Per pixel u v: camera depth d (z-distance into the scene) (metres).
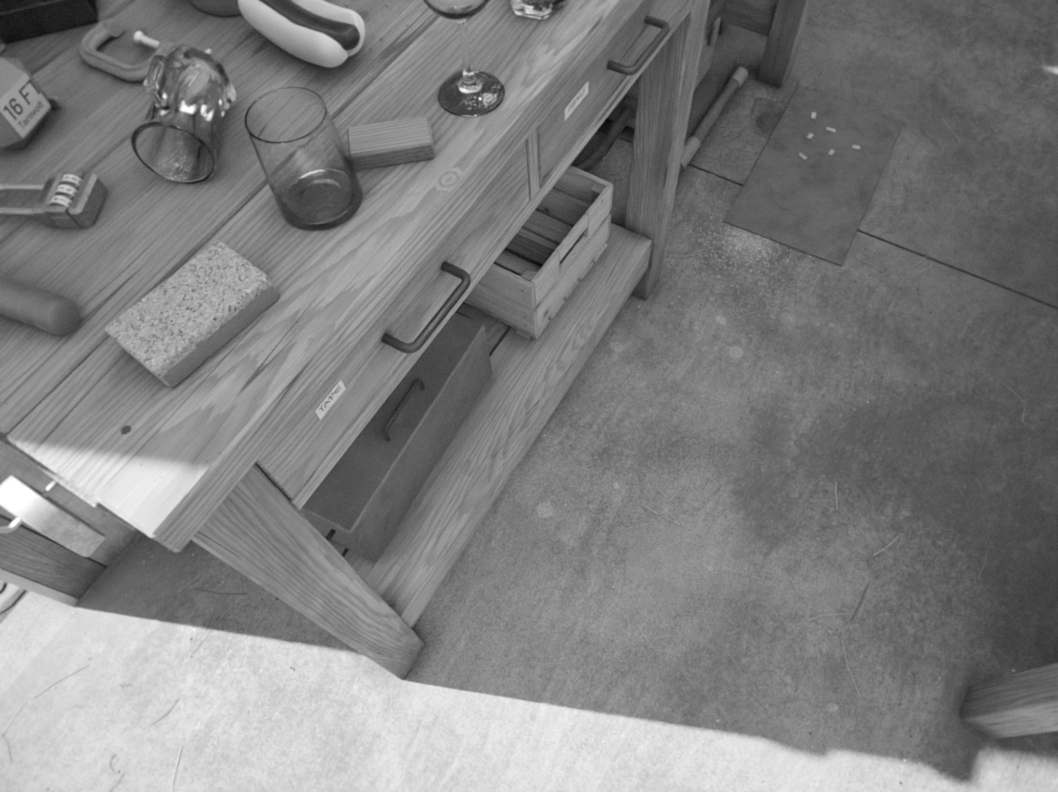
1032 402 1.500
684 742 1.211
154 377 0.544
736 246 1.718
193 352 0.532
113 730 1.242
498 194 0.752
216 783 1.199
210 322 0.532
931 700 1.232
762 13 1.859
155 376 0.544
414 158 0.640
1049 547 1.352
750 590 1.329
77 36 0.744
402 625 1.118
